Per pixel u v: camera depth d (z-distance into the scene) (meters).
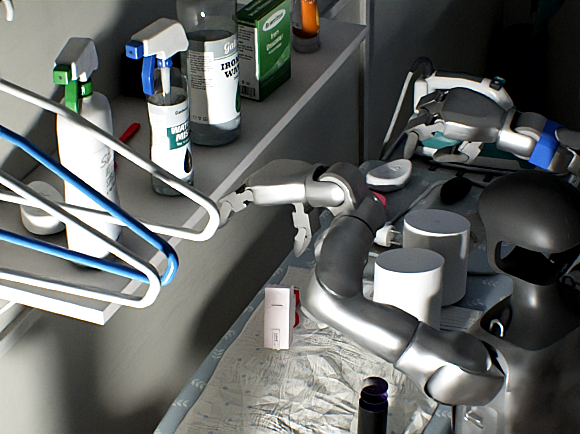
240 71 2.114
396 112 2.753
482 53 3.868
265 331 2.275
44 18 1.937
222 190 1.952
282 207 2.823
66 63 1.640
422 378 1.933
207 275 2.572
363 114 3.099
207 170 1.972
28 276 1.309
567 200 1.892
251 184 2.073
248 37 2.079
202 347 2.615
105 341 2.277
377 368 2.263
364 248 1.977
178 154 1.890
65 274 1.780
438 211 2.398
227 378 2.248
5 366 2.025
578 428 2.093
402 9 3.221
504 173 2.752
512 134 2.138
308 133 2.867
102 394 2.303
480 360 1.929
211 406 2.195
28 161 1.972
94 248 1.770
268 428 2.154
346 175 2.021
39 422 2.142
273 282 2.457
